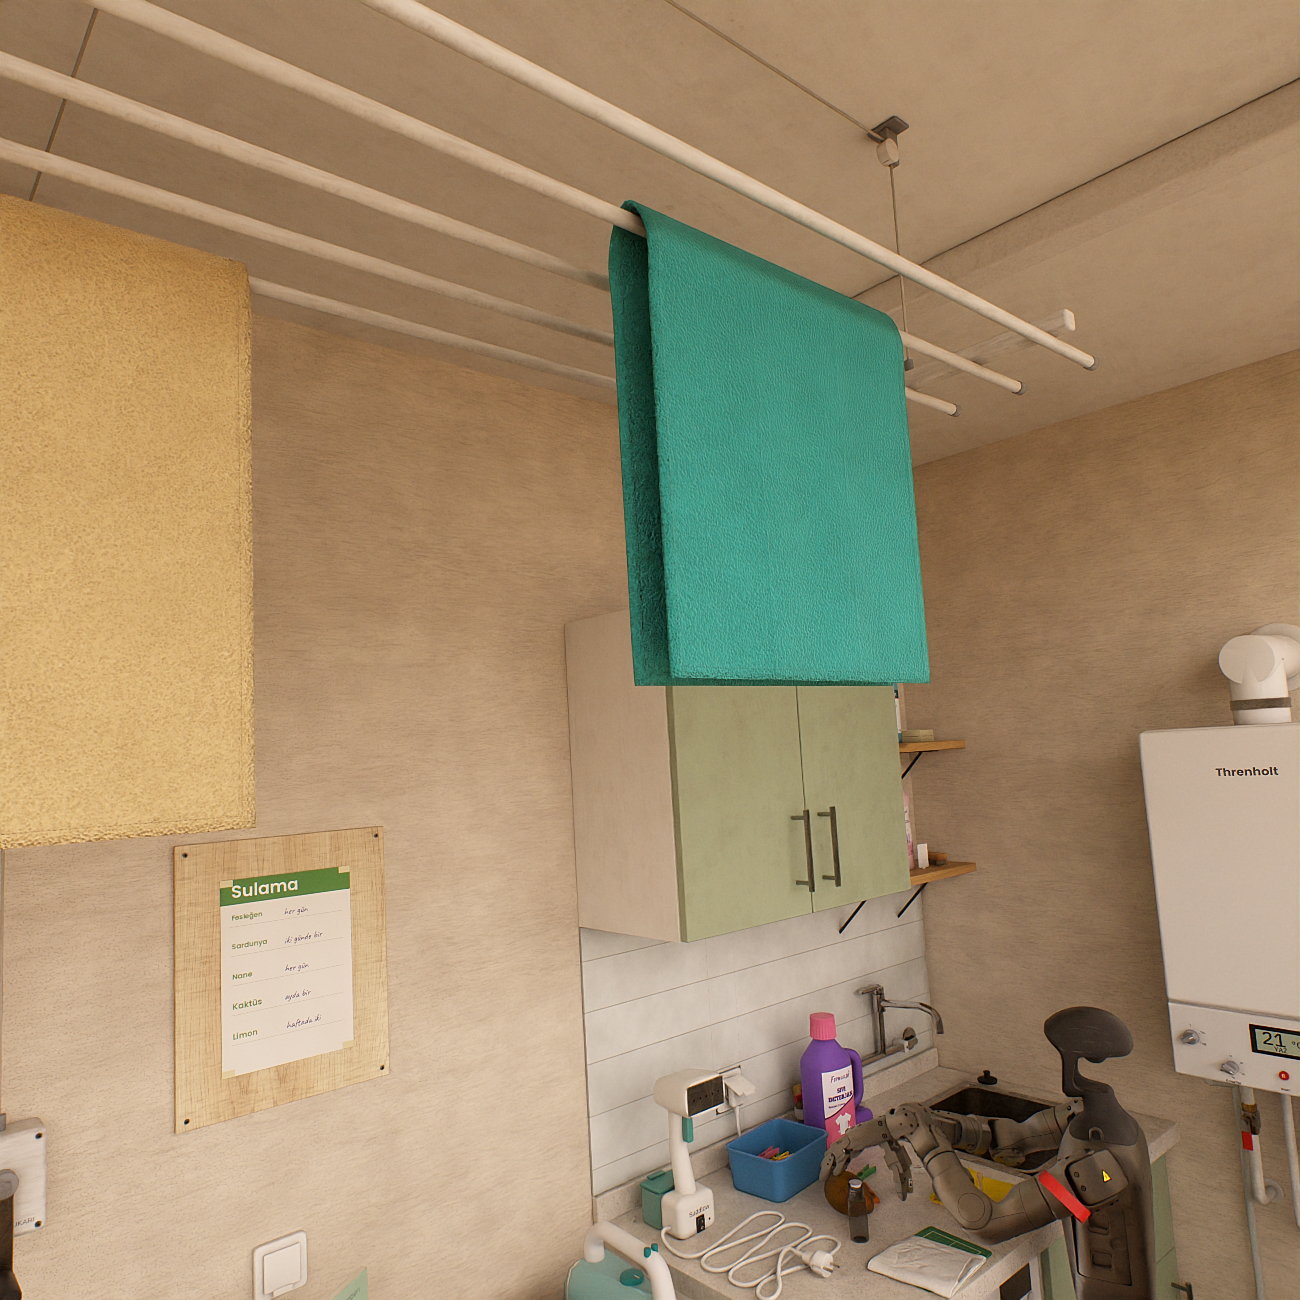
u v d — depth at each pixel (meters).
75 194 1.269
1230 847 1.845
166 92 1.091
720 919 1.732
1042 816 2.437
